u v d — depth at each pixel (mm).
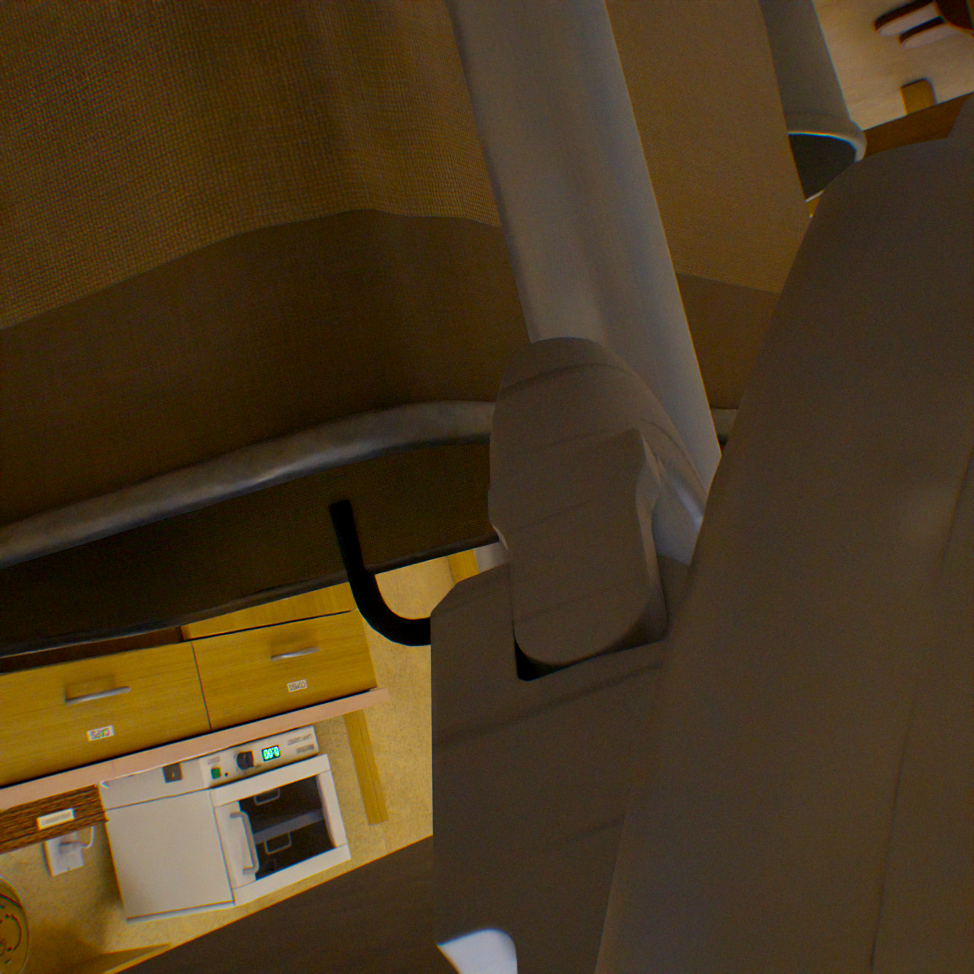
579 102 256
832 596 74
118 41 332
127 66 331
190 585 766
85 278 341
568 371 155
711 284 488
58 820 2896
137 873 3184
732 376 480
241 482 317
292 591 745
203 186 324
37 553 343
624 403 149
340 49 333
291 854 3462
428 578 3897
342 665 3301
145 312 333
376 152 335
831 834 68
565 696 118
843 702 70
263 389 321
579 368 155
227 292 323
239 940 804
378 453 310
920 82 2689
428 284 336
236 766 3192
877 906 65
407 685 3700
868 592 72
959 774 65
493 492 141
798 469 80
